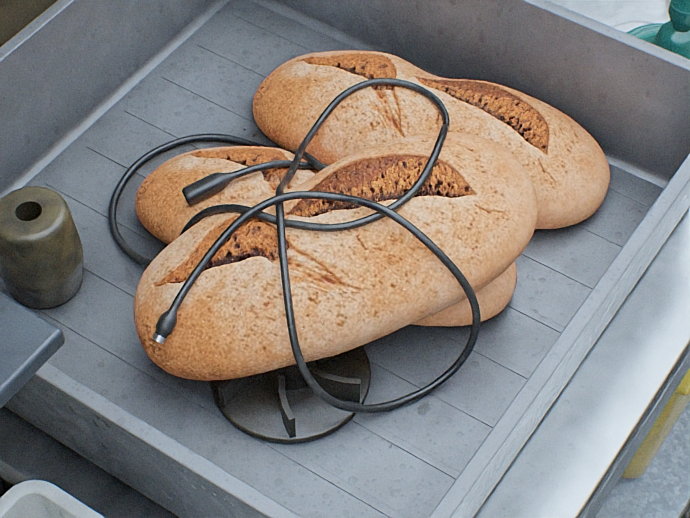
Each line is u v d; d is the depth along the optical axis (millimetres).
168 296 900
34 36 1015
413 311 900
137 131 1098
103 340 969
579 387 950
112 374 951
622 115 1048
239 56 1152
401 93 1048
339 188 916
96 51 1082
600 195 1031
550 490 899
